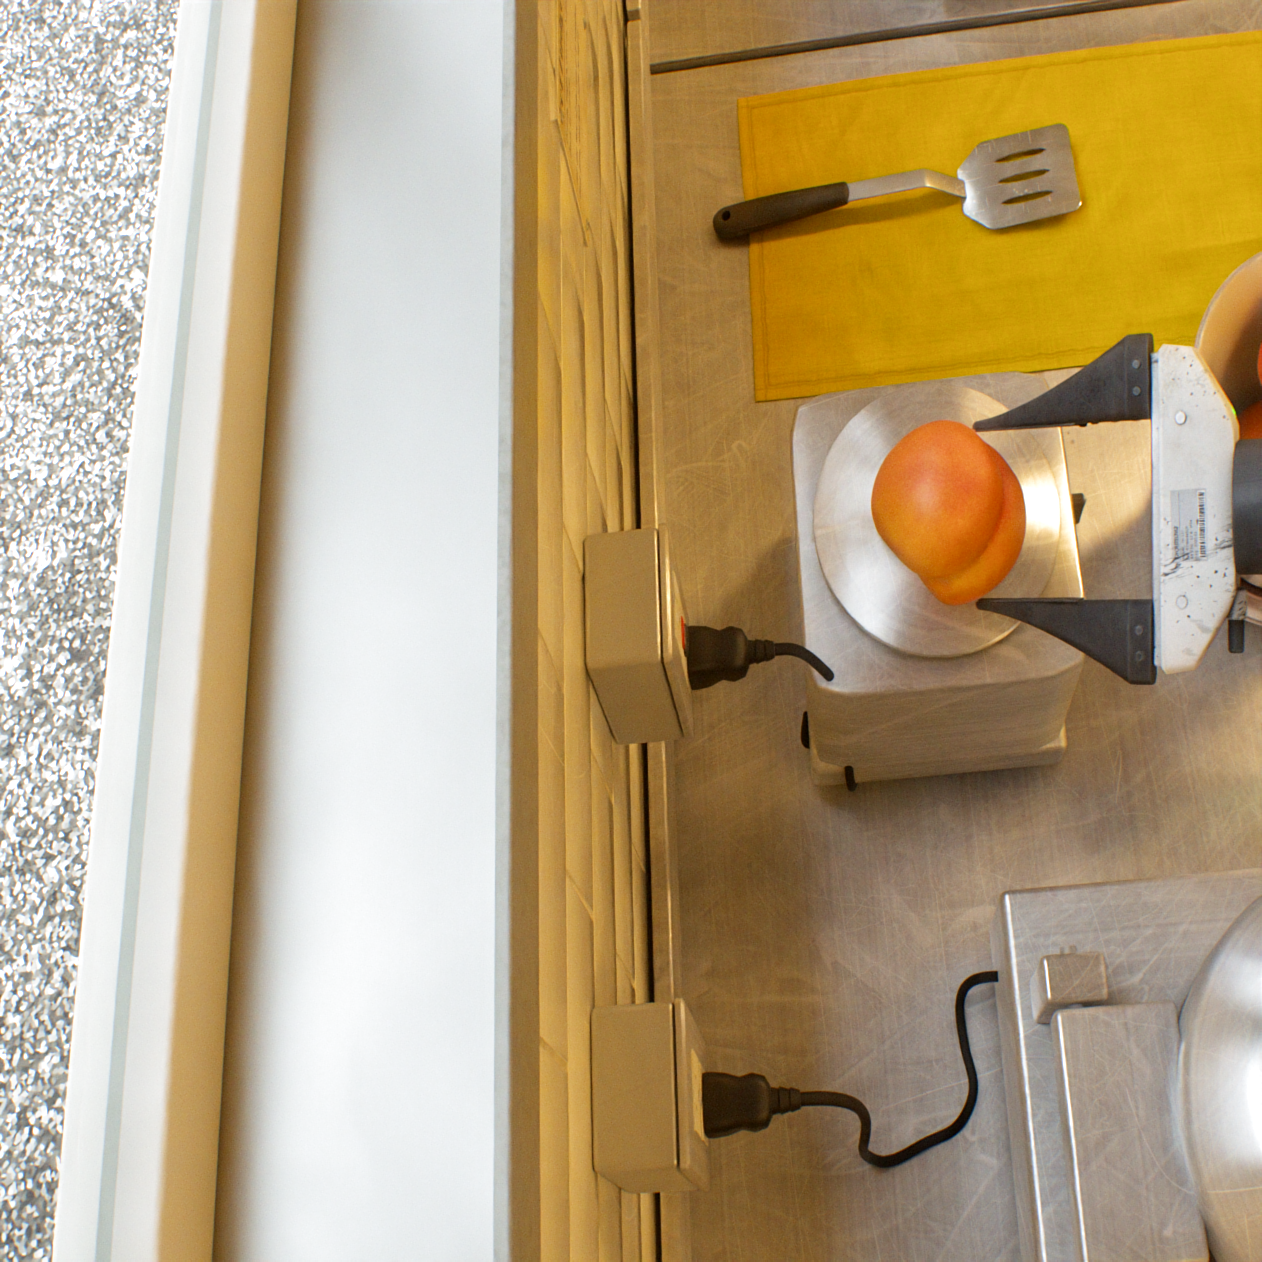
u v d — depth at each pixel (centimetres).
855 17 124.9
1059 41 121.0
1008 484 78.4
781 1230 94.2
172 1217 46.4
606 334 95.9
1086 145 117.1
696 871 102.7
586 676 77.2
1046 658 86.7
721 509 111.5
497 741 53.9
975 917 98.8
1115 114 117.6
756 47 125.4
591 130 95.1
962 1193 93.3
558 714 67.8
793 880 101.5
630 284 113.4
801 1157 95.5
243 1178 50.1
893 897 100.1
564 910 65.9
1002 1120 94.3
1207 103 116.7
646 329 110.7
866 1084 96.4
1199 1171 74.6
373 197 63.0
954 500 75.7
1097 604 77.4
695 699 106.9
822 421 94.0
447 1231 48.5
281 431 59.8
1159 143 116.2
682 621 81.9
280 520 58.4
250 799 54.7
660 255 119.9
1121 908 87.2
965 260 115.3
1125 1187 76.3
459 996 51.0
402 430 58.9
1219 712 100.8
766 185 120.4
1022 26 122.0
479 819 53.0
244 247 58.6
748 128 122.6
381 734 54.7
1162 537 74.6
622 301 106.9
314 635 56.5
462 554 56.7
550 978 61.5
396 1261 48.4
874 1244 93.1
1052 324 112.3
